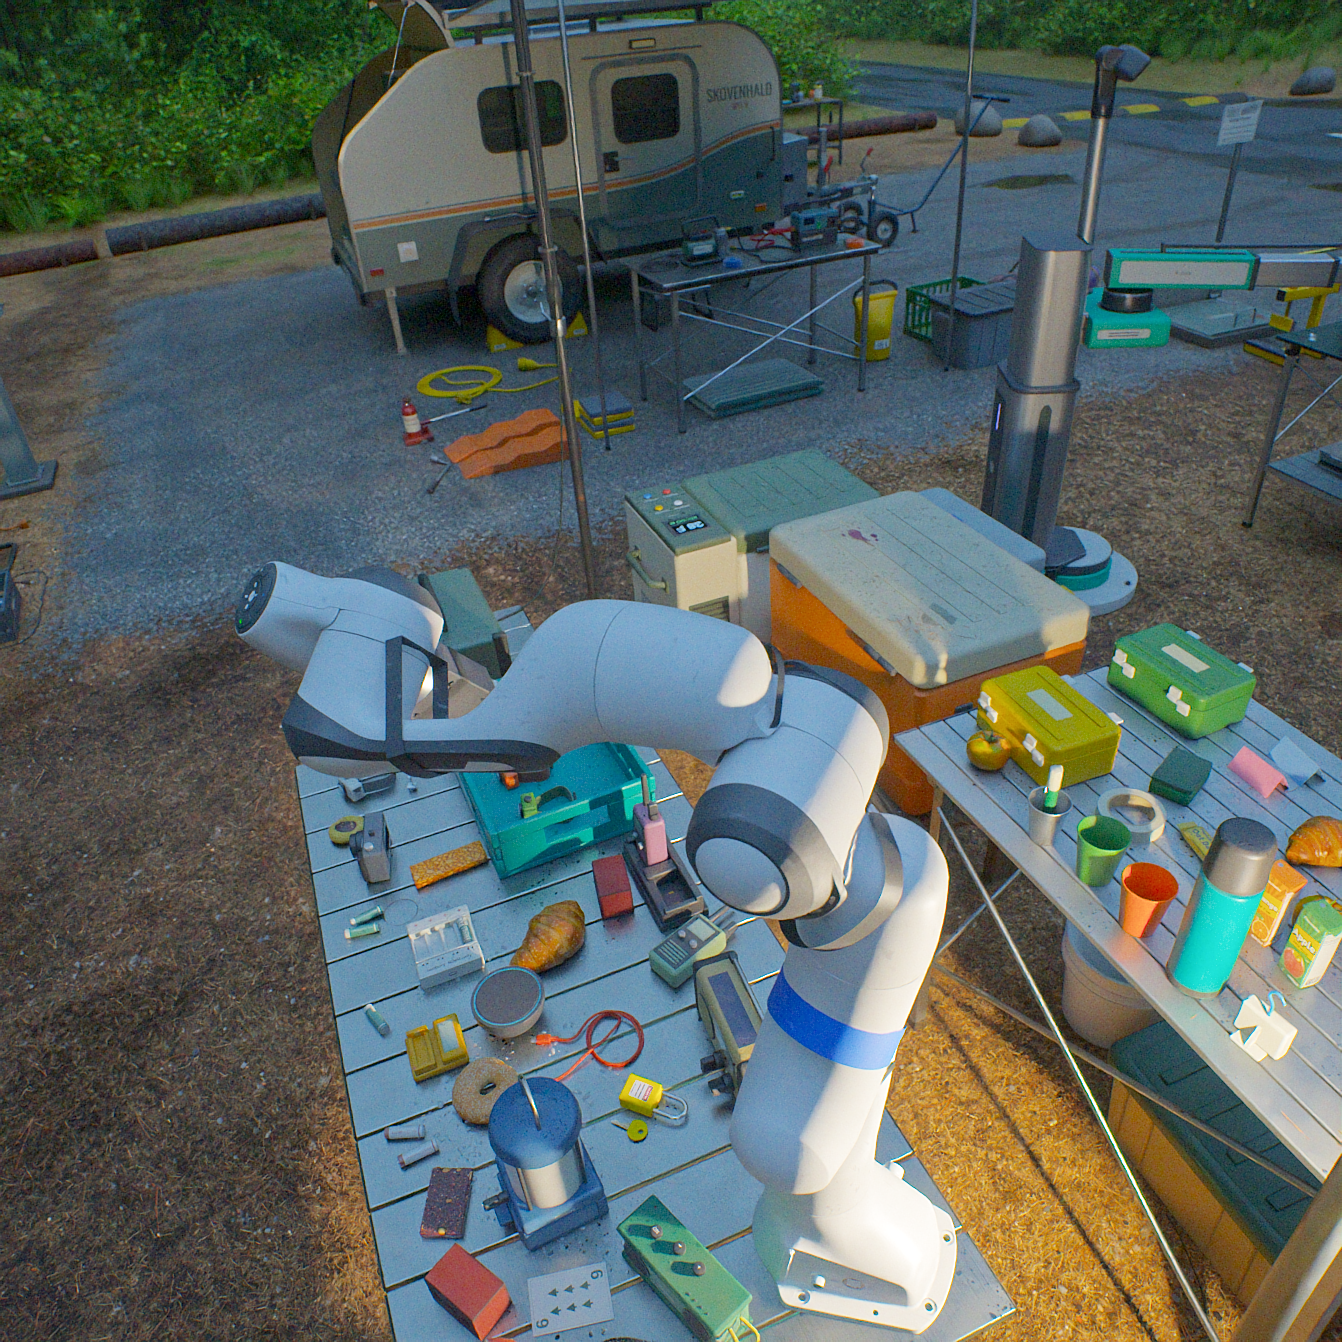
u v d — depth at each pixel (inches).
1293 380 192.77
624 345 238.19
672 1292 40.36
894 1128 47.96
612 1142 48.43
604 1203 45.04
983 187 356.42
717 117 239.44
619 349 236.04
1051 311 113.49
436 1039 52.75
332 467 190.61
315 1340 67.15
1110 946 54.59
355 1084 51.96
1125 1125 72.31
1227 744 67.00
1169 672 68.05
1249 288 111.27
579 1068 51.80
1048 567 130.65
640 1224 42.52
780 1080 33.16
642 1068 51.54
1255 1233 60.07
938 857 29.26
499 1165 45.64
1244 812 61.83
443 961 56.82
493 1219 45.73
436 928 59.12
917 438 181.65
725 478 108.70
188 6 613.31
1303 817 61.07
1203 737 67.78
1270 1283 39.20
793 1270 41.66
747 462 179.13
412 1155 48.04
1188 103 499.35
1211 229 291.95
